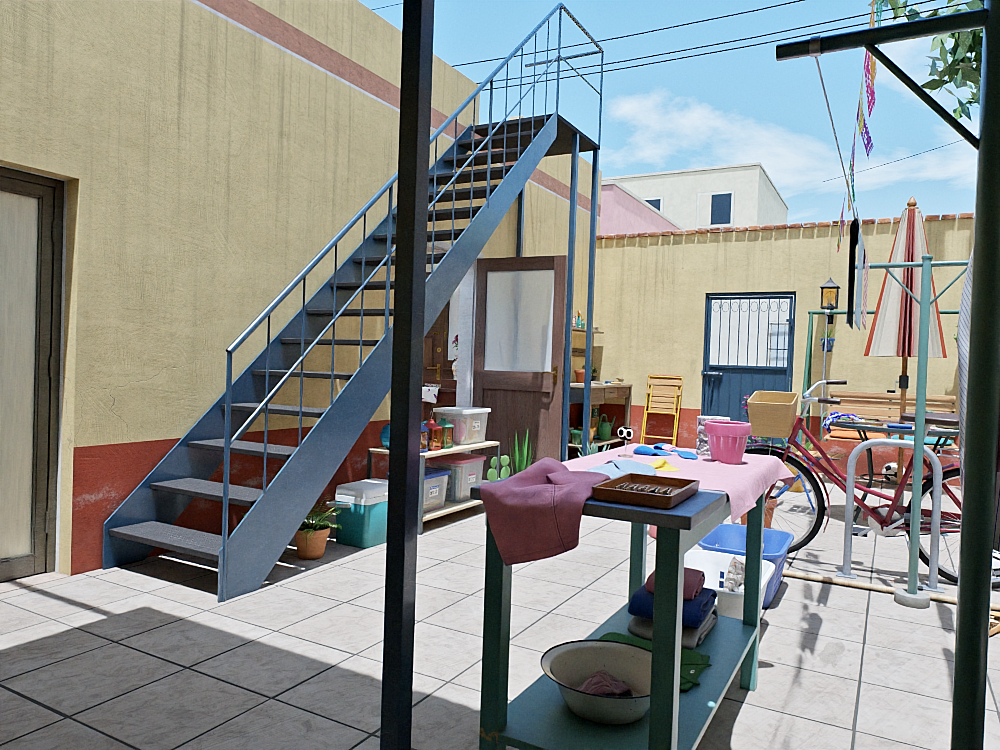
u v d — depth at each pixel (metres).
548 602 3.283
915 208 5.236
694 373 8.485
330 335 4.933
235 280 4.208
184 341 3.922
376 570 3.684
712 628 2.407
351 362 5.135
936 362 7.290
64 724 2.075
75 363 3.405
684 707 1.839
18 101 3.142
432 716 2.196
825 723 2.239
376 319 5.363
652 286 8.734
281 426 4.569
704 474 1.994
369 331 5.297
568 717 1.767
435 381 8.669
